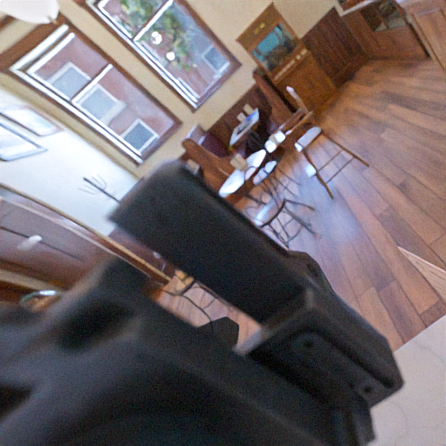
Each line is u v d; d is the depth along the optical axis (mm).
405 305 1701
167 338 65
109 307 63
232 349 78
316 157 4169
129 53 5164
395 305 1744
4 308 63
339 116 4696
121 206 73
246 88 5644
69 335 61
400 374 103
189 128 5751
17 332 62
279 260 86
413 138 2830
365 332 102
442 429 419
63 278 4561
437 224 1942
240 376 74
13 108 4837
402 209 2259
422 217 2069
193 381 67
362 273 2086
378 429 465
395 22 4237
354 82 5407
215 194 85
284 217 3542
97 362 61
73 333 61
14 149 4323
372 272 2031
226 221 78
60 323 62
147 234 77
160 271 4671
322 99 5438
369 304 1870
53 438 66
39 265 4434
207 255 82
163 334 65
